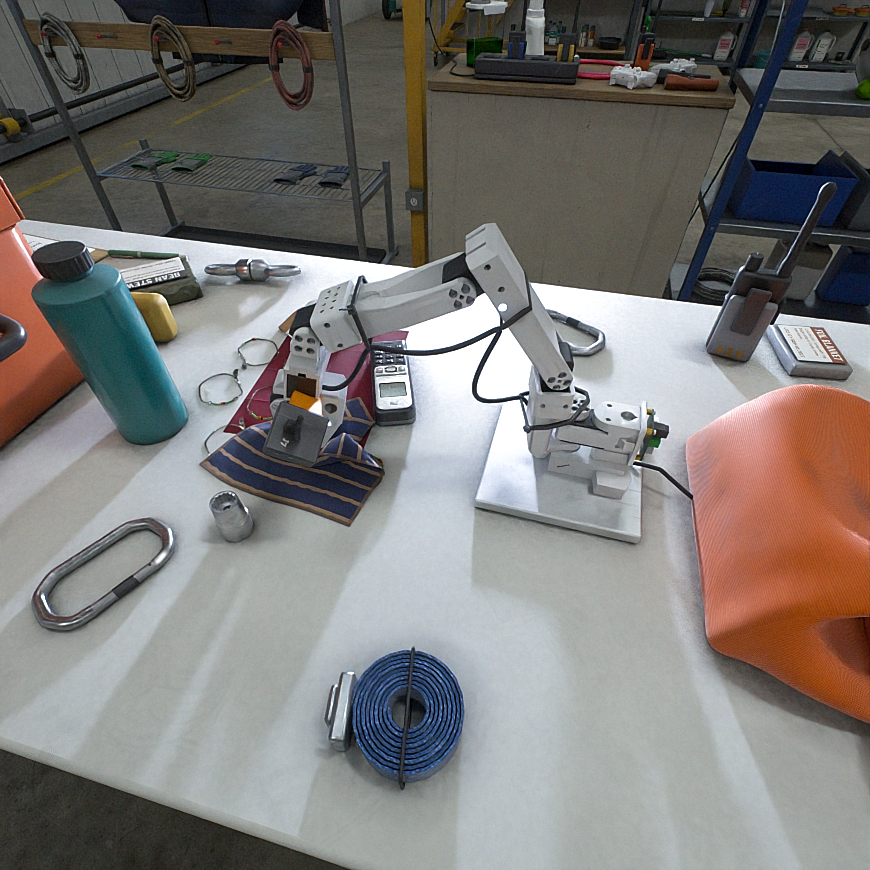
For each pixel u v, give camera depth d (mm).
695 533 480
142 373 514
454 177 2030
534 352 408
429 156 4000
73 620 417
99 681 394
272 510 507
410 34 1911
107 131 4460
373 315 392
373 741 347
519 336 398
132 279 749
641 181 1876
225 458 551
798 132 4435
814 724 373
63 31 1974
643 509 507
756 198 1881
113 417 540
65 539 483
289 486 525
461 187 2051
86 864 1024
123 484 530
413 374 656
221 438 576
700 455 509
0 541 482
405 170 3783
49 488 526
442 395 627
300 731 370
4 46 3762
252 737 367
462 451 562
